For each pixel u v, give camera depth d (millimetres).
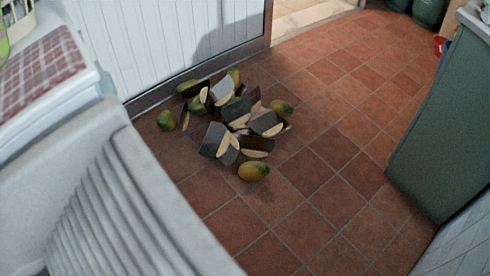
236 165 1299
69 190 387
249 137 1262
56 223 401
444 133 877
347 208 1170
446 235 900
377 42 1936
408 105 1547
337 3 2292
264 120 1356
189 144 1364
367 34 1996
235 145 1258
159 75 1416
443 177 962
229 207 1177
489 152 721
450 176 927
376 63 1774
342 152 1343
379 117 1482
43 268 440
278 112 1393
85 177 391
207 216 1152
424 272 808
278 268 1023
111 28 1057
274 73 1670
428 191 1065
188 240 293
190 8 1264
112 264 326
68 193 389
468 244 617
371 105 1534
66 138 336
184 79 1540
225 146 1246
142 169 344
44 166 326
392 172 1215
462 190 893
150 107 1502
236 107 1304
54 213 388
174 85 1520
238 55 1696
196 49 1469
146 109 1493
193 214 315
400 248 1044
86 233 361
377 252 1043
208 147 1269
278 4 2214
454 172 901
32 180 321
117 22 1057
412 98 1587
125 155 357
